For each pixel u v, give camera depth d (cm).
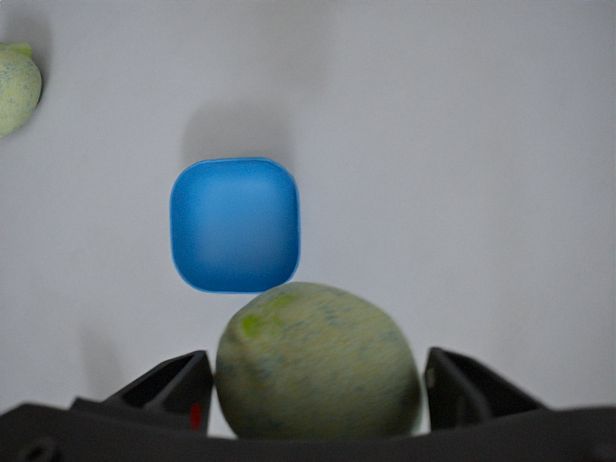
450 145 28.5
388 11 28.0
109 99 30.6
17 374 34.0
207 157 30.2
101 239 31.5
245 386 9.2
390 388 9.5
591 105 26.9
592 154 27.2
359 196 29.4
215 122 29.9
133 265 31.4
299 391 8.8
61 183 31.6
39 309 32.9
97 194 31.3
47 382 33.6
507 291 28.9
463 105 28.2
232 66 29.5
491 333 29.3
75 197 31.5
